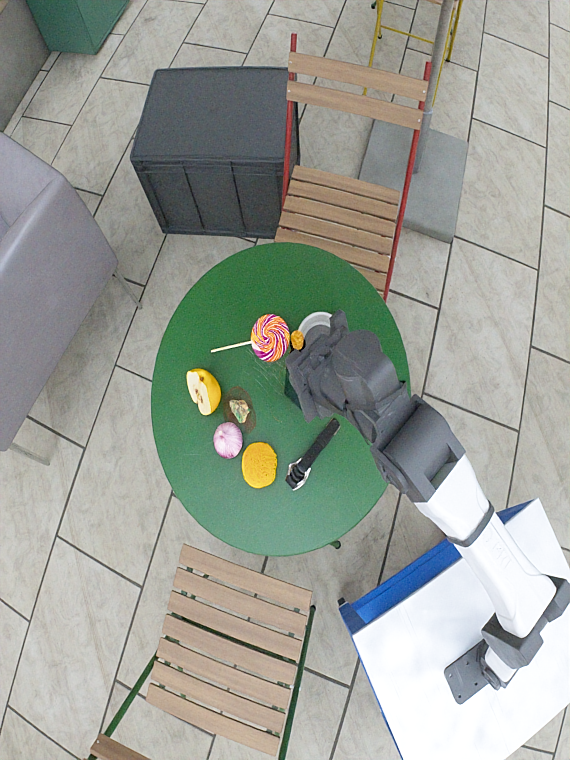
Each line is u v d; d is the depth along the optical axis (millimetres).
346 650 1492
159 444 994
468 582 880
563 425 1645
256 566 1590
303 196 1440
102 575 1606
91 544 1639
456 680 821
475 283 1829
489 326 1774
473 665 826
